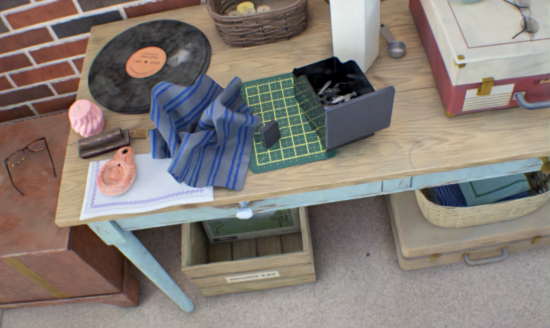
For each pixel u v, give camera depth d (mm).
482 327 1487
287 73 1122
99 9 1289
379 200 1763
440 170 964
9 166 1411
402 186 1076
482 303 1526
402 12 1186
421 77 1073
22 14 1261
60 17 1289
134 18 1305
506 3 933
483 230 1479
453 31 908
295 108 1067
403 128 1010
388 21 1175
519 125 978
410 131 1004
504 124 984
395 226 1584
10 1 1219
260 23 1121
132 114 1124
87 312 1677
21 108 1564
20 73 1436
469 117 1003
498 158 948
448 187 1496
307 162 993
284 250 1698
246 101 1094
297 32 1171
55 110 1593
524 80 923
